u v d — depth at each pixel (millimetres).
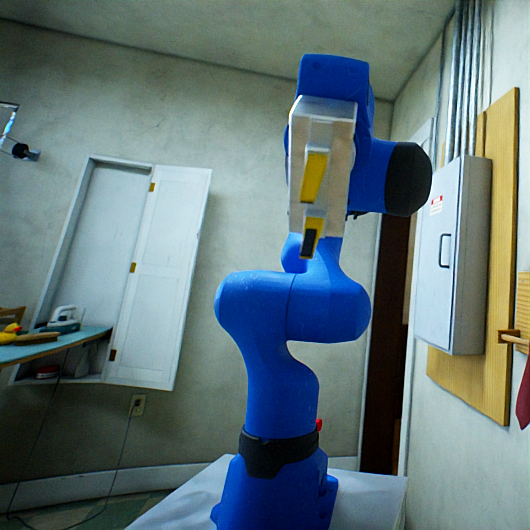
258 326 572
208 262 2406
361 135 395
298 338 602
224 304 575
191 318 2287
